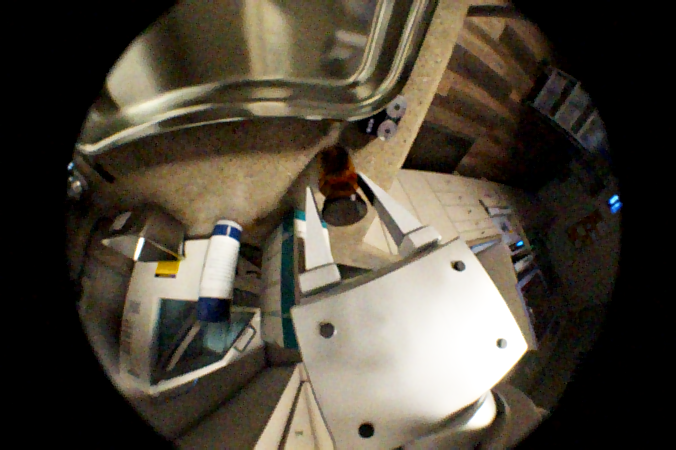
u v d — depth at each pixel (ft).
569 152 3.243
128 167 0.273
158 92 0.170
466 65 1.731
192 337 0.532
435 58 0.252
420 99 0.366
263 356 2.603
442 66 0.270
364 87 0.289
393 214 0.311
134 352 0.288
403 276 0.200
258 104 0.240
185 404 0.520
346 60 0.263
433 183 3.852
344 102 0.283
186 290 0.610
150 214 0.435
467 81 2.033
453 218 3.185
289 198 0.687
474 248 2.919
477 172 4.819
